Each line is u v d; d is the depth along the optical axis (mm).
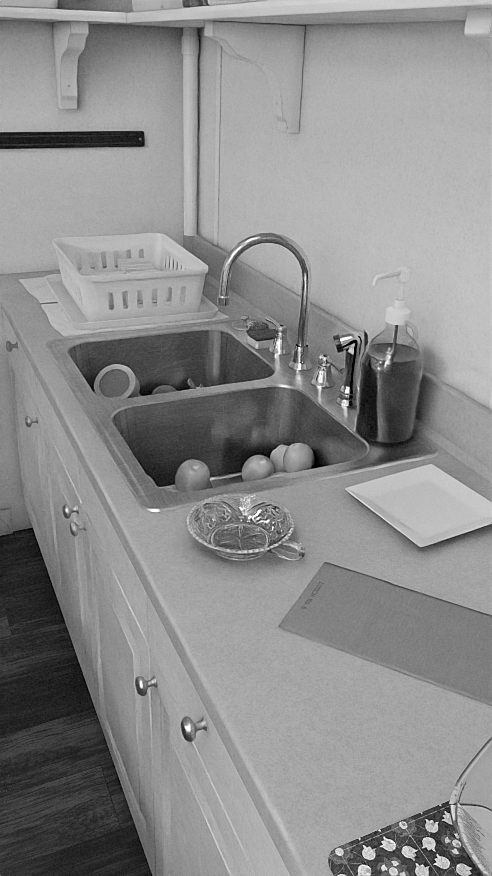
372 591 992
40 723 1938
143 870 1601
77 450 1354
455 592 1000
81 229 2337
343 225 1615
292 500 1192
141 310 1911
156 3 1704
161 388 1860
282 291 1878
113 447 1322
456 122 1250
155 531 1104
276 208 1885
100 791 1767
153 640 1141
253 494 1204
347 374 1486
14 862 1608
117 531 1145
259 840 824
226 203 2163
